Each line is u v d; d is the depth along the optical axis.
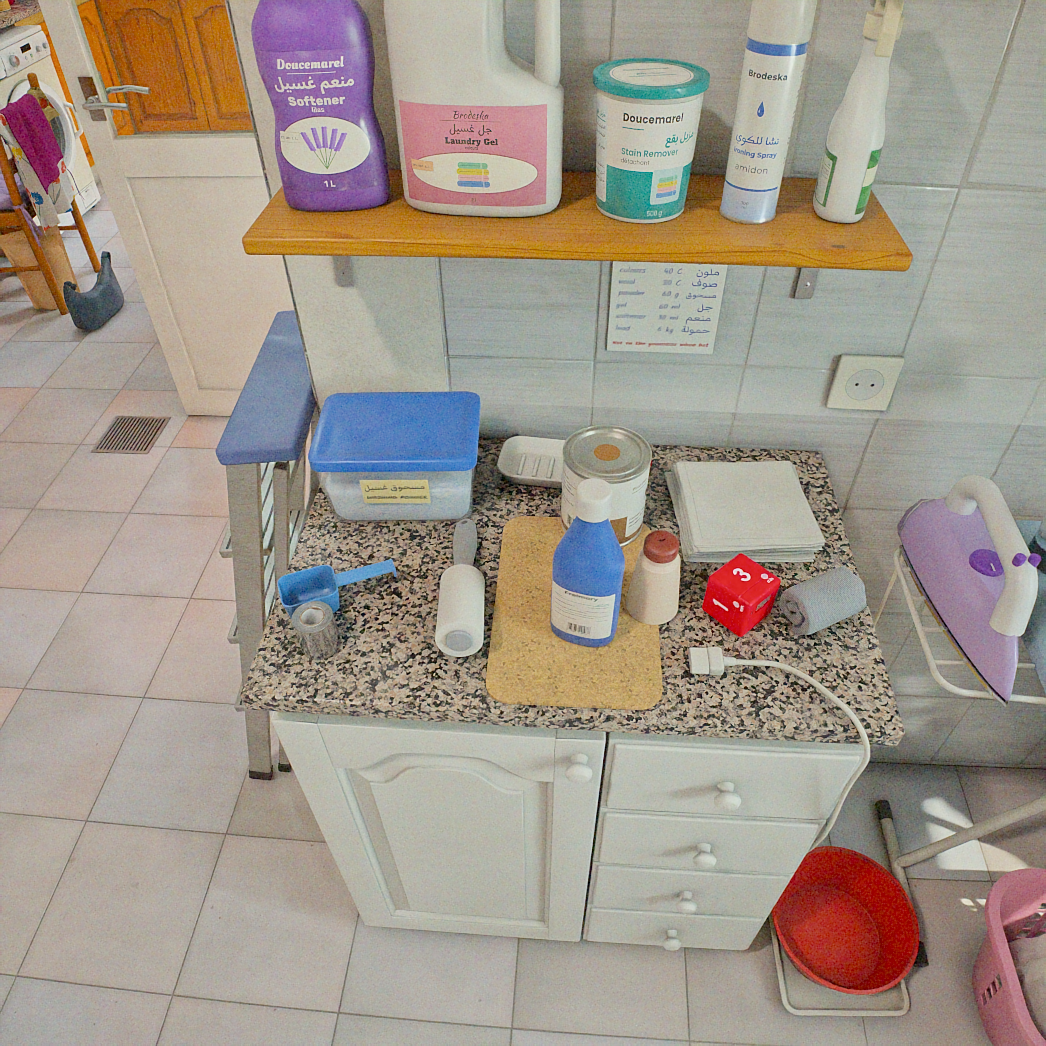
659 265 0.962
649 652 0.886
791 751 0.899
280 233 0.780
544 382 1.099
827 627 0.912
